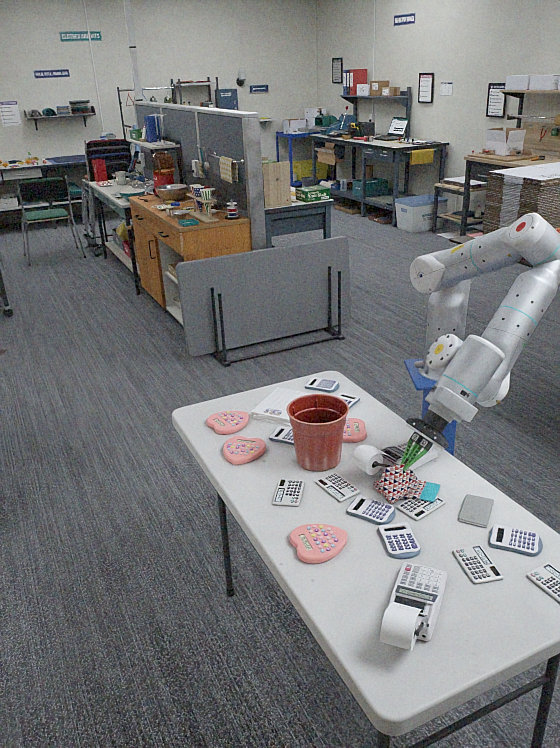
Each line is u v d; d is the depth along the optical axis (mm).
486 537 1434
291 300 4310
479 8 6318
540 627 1203
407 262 5976
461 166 7041
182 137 5024
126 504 2804
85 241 7227
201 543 2554
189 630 2161
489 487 1600
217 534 2600
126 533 2628
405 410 3457
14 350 4432
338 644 1186
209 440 1854
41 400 3734
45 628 2193
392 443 1801
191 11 8265
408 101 7513
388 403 3535
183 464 3070
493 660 1142
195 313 4042
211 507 2761
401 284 5398
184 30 8314
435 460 1716
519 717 1830
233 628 2161
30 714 1900
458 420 1477
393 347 4221
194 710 1891
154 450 3193
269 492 1617
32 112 7774
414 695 1085
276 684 1959
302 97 9343
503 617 1228
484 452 3060
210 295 4049
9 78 7677
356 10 8129
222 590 2320
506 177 2857
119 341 4504
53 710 1909
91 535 2625
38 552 2544
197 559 2472
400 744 1772
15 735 1841
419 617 1203
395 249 6402
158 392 3767
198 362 4129
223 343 4008
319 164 9383
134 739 1816
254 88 8972
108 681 1992
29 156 8025
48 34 7680
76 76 7977
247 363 4085
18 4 7439
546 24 5673
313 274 4323
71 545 2574
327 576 1345
